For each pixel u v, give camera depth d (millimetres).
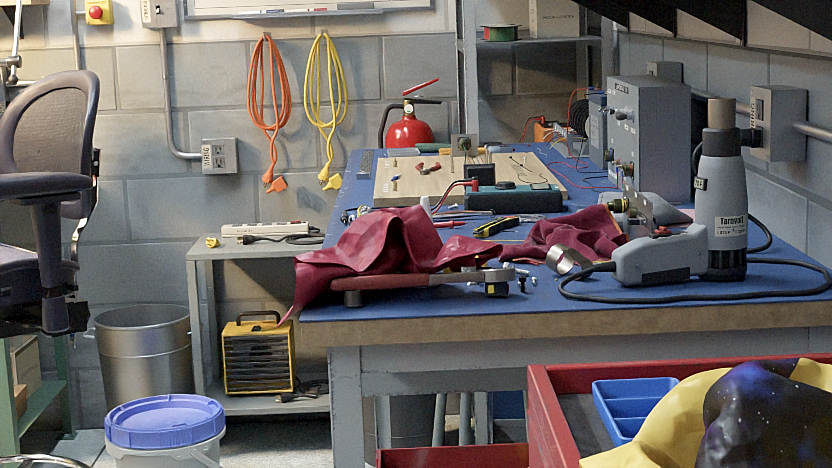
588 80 3761
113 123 3811
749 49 2077
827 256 1728
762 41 1995
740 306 1527
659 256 1611
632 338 1564
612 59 3306
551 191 2202
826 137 1647
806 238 1820
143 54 3774
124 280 3901
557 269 1712
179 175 3845
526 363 1568
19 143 2990
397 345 1560
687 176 2248
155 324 3838
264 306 3926
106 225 3869
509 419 3268
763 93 1811
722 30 2090
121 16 3753
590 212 1927
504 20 3777
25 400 3613
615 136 2477
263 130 3795
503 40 3350
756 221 1831
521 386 1789
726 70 2226
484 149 3037
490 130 3837
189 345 3695
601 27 3290
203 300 3919
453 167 2634
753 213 2088
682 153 2241
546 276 1706
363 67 3794
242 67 3788
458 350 1563
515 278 1589
